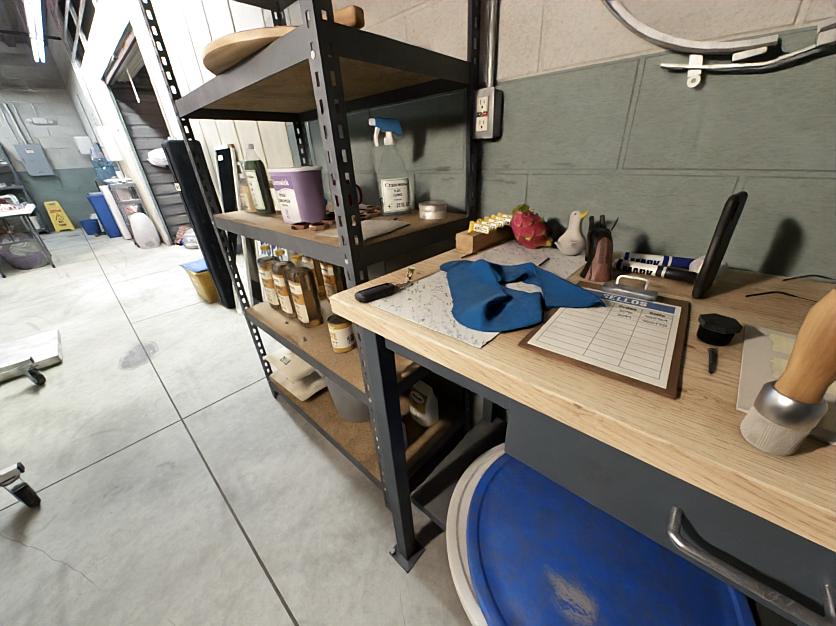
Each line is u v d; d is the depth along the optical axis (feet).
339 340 3.222
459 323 1.402
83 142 20.608
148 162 14.388
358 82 2.692
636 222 2.207
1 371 5.303
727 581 0.915
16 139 19.332
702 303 1.498
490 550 2.299
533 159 2.513
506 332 1.333
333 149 1.763
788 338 1.179
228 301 8.222
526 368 1.106
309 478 3.789
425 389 3.776
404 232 2.423
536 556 2.254
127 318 8.094
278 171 2.699
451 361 1.261
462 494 2.796
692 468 0.784
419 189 3.415
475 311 1.421
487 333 1.323
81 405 5.118
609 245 1.738
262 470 3.911
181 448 4.260
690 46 1.678
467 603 2.096
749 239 1.853
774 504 0.690
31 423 4.776
